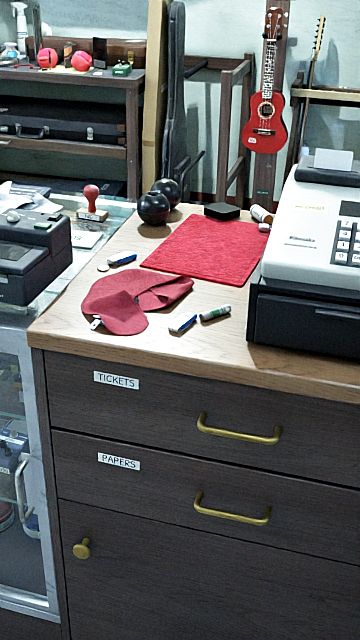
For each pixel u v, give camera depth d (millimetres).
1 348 1069
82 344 998
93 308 1061
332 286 938
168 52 3150
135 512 1157
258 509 1078
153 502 1133
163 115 3305
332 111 3424
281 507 1063
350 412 946
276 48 3059
